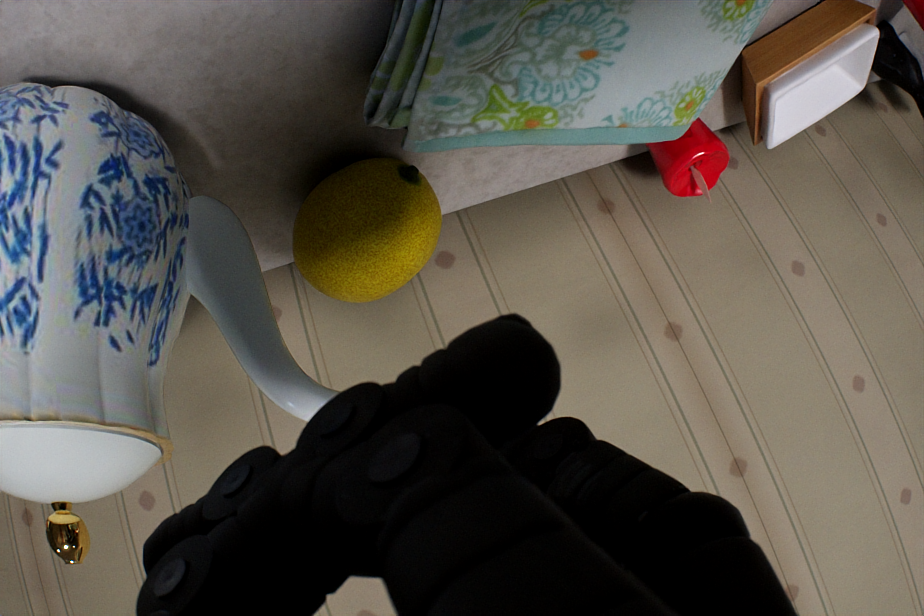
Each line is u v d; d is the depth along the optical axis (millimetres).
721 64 274
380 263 275
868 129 471
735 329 366
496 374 66
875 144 461
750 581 51
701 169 363
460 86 224
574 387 348
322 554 55
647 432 331
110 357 147
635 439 329
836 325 364
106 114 167
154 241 174
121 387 145
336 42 236
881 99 496
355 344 363
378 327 369
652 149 363
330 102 265
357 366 355
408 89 222
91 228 148
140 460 152
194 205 209
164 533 67
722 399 340
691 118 309
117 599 253
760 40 341
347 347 362
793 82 317
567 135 284
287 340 363
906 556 258
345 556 53
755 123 371
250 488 66
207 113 238
